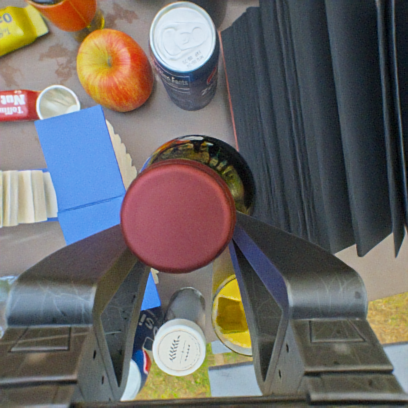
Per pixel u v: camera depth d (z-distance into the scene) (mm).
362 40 266
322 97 256
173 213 72
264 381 97
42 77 360
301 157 264
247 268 120
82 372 64
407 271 379
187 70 241
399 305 1267
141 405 61
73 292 70
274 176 289
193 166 72
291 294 71
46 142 277
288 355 73
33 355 64
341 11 237
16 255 380
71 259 82
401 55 280
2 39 337
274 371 86
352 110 243
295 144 262
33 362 63
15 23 335
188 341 281
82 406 60
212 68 255
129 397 271
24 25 339
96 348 73
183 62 244
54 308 69
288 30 249
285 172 275
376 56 294
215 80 303
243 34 289
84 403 60
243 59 294
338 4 233
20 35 338
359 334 70
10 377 60
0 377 60
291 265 80
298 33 243
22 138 367
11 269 382
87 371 67
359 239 240
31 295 69
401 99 292
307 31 246
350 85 243
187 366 283
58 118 276
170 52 243
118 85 296
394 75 220
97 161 278
